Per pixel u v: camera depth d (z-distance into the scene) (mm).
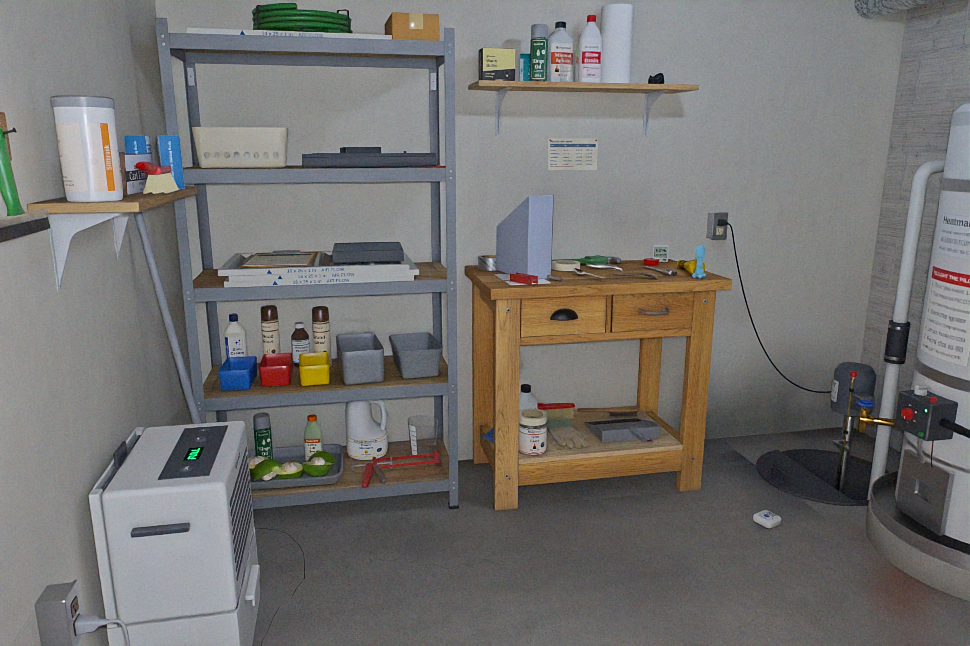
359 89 2628
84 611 1536
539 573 2251
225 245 2659
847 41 2976
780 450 3168
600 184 2902
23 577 1261
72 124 1349
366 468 2641
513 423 2565
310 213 2695
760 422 3328
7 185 1183
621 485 2839
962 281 2071
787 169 3056
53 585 1354
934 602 2108
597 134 2851
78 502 1532
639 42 2799
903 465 2317
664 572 2257
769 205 3079
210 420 2801
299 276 2335
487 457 2855
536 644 1929
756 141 2997
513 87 2584
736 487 2822
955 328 2103
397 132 2691
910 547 2223
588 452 2668
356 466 2673
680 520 2572
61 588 1345
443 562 2310
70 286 1545
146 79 2266
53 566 1389
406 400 2948
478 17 2654
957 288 2089
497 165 2798
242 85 2544
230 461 1676
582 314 2519
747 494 2765
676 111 2895
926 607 2085
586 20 2737
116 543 1542
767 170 3038
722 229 2999
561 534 2478
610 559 2328
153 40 2380
